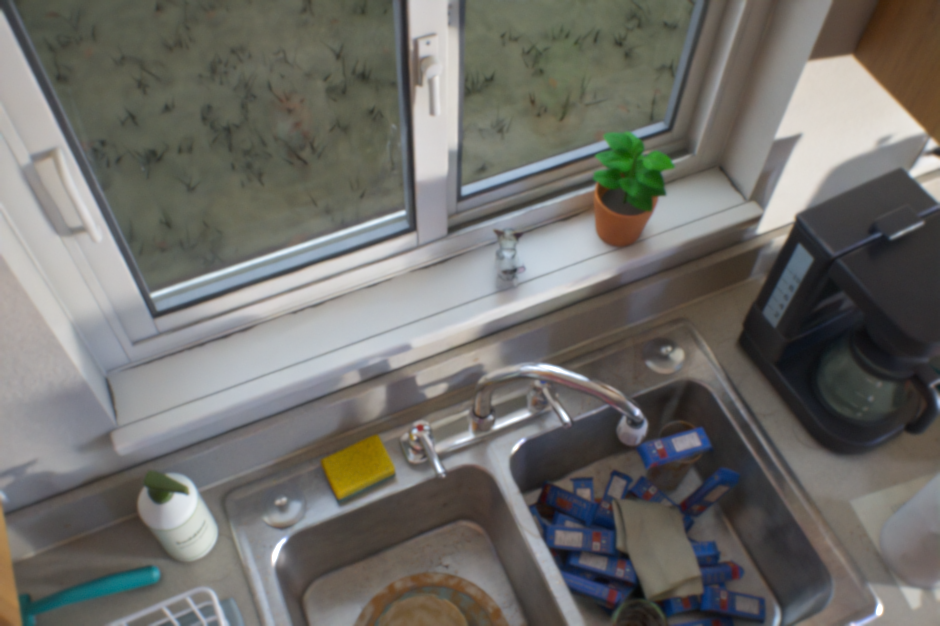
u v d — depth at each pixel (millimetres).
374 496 1333
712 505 1524
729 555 1478
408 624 1386
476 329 1348
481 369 1409
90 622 1234
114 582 1227
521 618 1420
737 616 1399
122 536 1299
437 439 1365
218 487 1341
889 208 1225
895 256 1181
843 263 1175
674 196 1384
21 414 1064
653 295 1452
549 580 1269
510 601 1434
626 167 1207
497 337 1369
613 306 1425
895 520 1264
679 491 1537
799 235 1229
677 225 1353
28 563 1277
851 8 1107
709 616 1424
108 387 1195
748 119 1312
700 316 1513
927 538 1182
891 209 1224
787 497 1339
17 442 1104
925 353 1127
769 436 1395
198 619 1234
